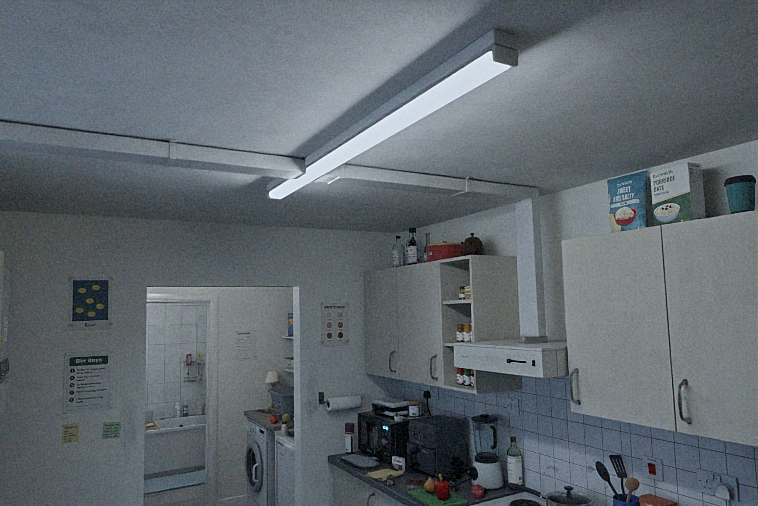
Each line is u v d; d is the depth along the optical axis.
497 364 2.439
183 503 5.412
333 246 3.826
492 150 2.005
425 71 1.325
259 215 3.217
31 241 2.931
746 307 1.674
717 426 1.740
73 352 2.977
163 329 7.097
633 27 1.139
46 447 2.877
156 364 7.015
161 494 5.701
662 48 1.236
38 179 2.259
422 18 1.083
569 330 2.268
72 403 2.951
